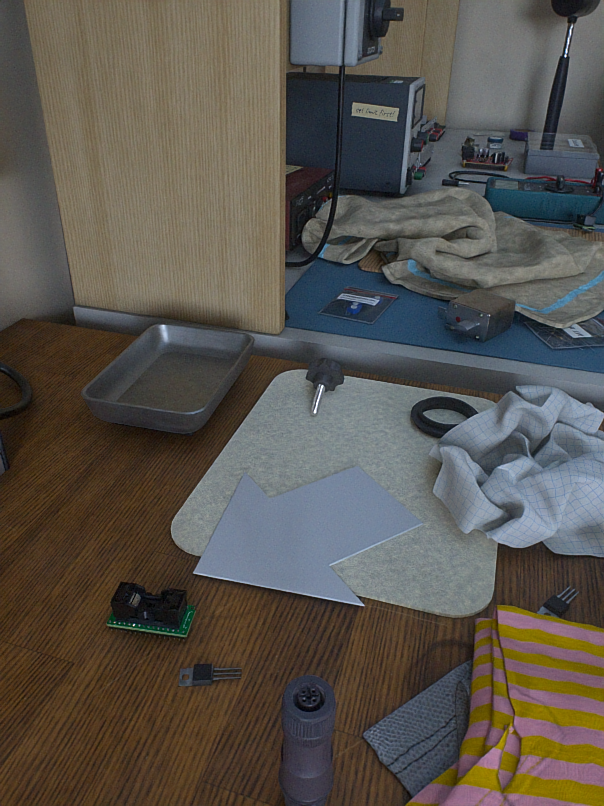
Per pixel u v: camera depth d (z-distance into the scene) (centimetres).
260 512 41.3
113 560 38.1
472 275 70.9
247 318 64.1
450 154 142.3
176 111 56.1
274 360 59.5
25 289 67.0
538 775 24.9
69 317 74.8
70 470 45.2
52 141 61.0
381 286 74.9
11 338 62.5
